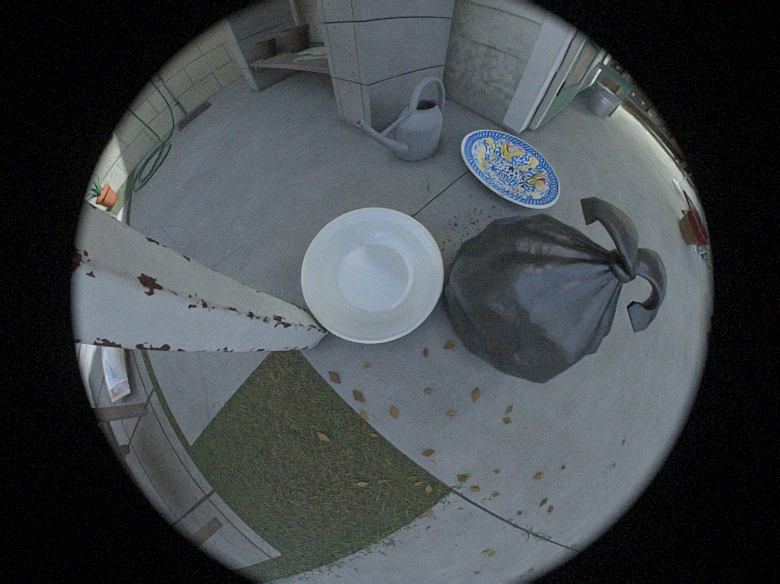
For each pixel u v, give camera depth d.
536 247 0.214
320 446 0.372
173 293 0.086
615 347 0.410
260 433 0.373
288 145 0.595
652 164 0.750
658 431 0.298
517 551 0.251
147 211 0.571
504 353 0.279
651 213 0.566
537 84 0.380
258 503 0.313
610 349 0.409
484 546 0.274
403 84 0.471
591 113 0.818
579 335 0.187
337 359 0.422
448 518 0.315
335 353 0.425
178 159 0.657
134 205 0.602
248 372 0.410
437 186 0.531
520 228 0.247
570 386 0.392
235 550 0.233
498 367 0.304
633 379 0.377
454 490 0.340
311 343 0.390
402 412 0.394
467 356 0.421
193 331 0.116
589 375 0.395
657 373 0.368
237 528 0.273
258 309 0.195
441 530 0.304
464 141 0.506
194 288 0.110
